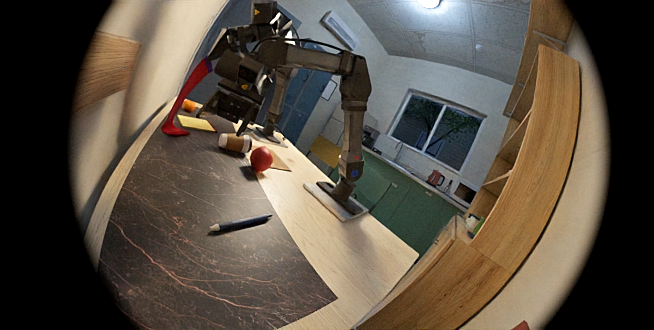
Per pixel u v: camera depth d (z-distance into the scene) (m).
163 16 0.168
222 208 0.261
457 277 0.445
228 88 0.268
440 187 2.196
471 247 0.455
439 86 2.526
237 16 1.356
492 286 0.342
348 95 0.453
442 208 1.634
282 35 0.483
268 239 0.262
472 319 0.325
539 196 0.328
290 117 2.131
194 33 0.515
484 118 2.042
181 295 0.089
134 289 0.050
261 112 2.009
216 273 0.146
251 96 0.289
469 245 0.463
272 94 1.933
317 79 2.120
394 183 2.082
